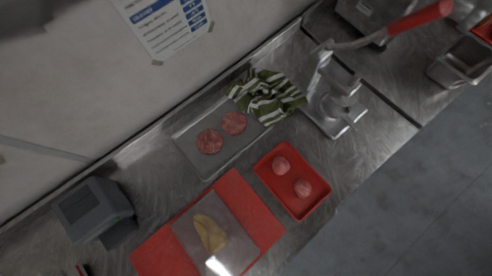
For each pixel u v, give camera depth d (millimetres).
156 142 887
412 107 917
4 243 792
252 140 882
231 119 896
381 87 946
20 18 186
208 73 875
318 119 872
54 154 684
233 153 868
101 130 731
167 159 866
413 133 886
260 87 912
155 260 756
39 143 625
